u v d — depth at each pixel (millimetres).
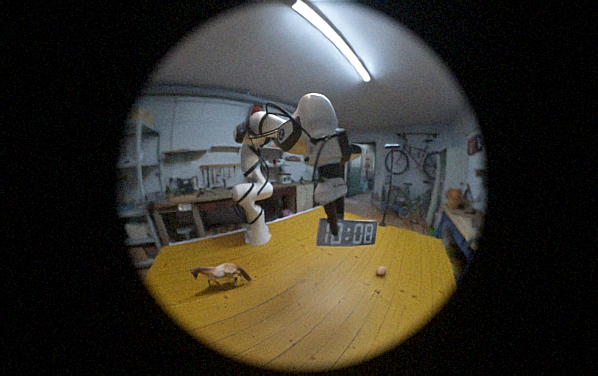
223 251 518
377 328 154
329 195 195
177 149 1047
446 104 797
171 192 1049
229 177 1657
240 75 1045
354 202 3650
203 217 1335
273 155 2128
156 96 622
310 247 639
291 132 250
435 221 1226
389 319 168
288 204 2320
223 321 172
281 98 1810
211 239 594
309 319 229
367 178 5815
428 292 189
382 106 1665
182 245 449
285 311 257
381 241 623
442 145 1482
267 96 1701
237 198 534
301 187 2144
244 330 165
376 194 3108
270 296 313
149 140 720
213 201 1080
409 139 2158
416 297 198
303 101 232
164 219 967
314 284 381
